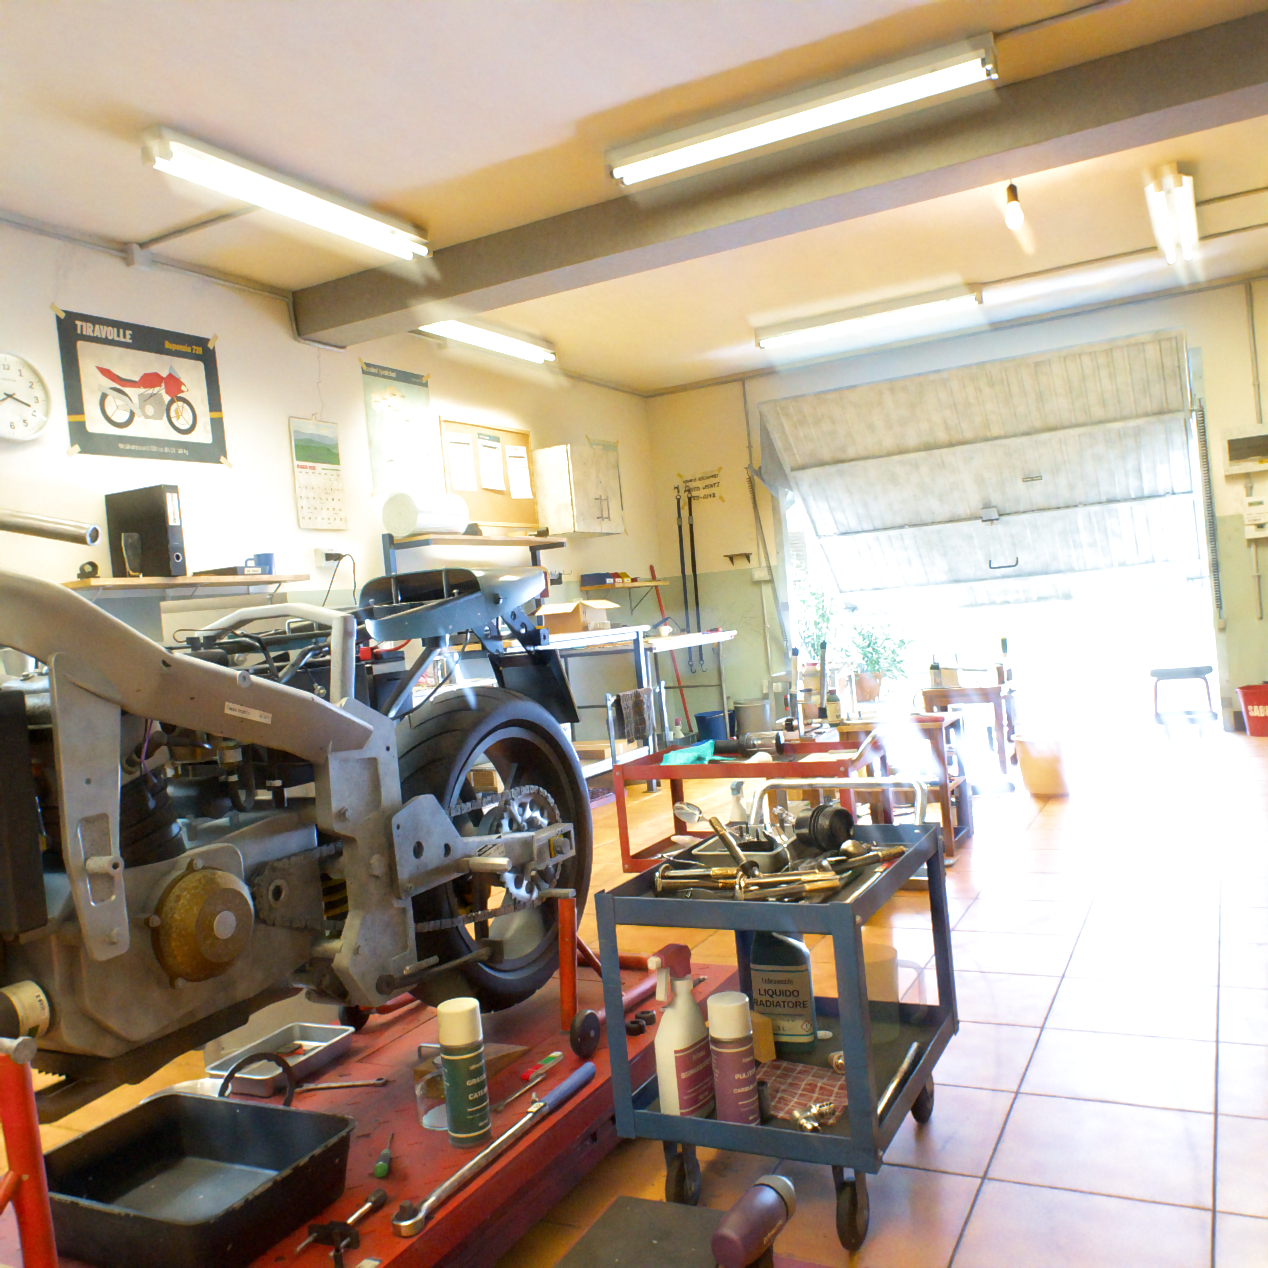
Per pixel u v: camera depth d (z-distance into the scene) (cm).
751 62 325.0
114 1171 168.1
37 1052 145.2
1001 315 667.5
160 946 139.8
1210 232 538.2
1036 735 520.2
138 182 367.0
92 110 316.4
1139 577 755.3
